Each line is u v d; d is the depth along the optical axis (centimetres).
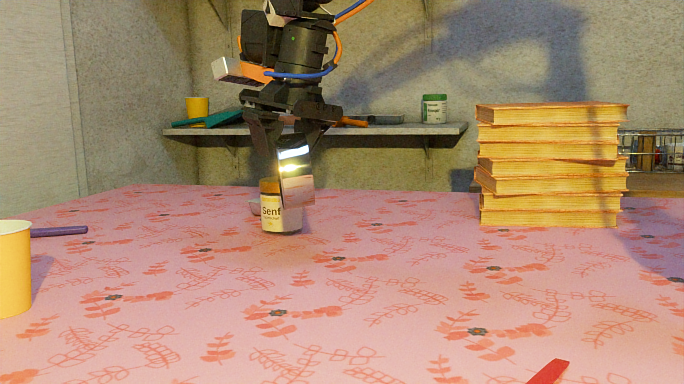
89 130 162.5
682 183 140.4
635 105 172.0
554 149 96.2
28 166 139.3
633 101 171.9
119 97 173.9
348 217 108.7
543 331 58.0
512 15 177.3
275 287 72.6
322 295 69.4
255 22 80.3
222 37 204.7
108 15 168.6
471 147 187.1
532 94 179.4
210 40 206.2
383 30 188.8
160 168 193.8
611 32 170.6
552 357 52.6
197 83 210.3
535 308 63.7
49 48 144.5
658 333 56.8
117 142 173.5
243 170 210.9
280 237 96.0
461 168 189.1
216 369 52.1
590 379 48.6
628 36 169.5
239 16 201.7
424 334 58.0
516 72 179.6
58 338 59.5
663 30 166.8
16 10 135.1
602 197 95.5
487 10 179.1
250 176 210.5
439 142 189.7
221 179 214.0
